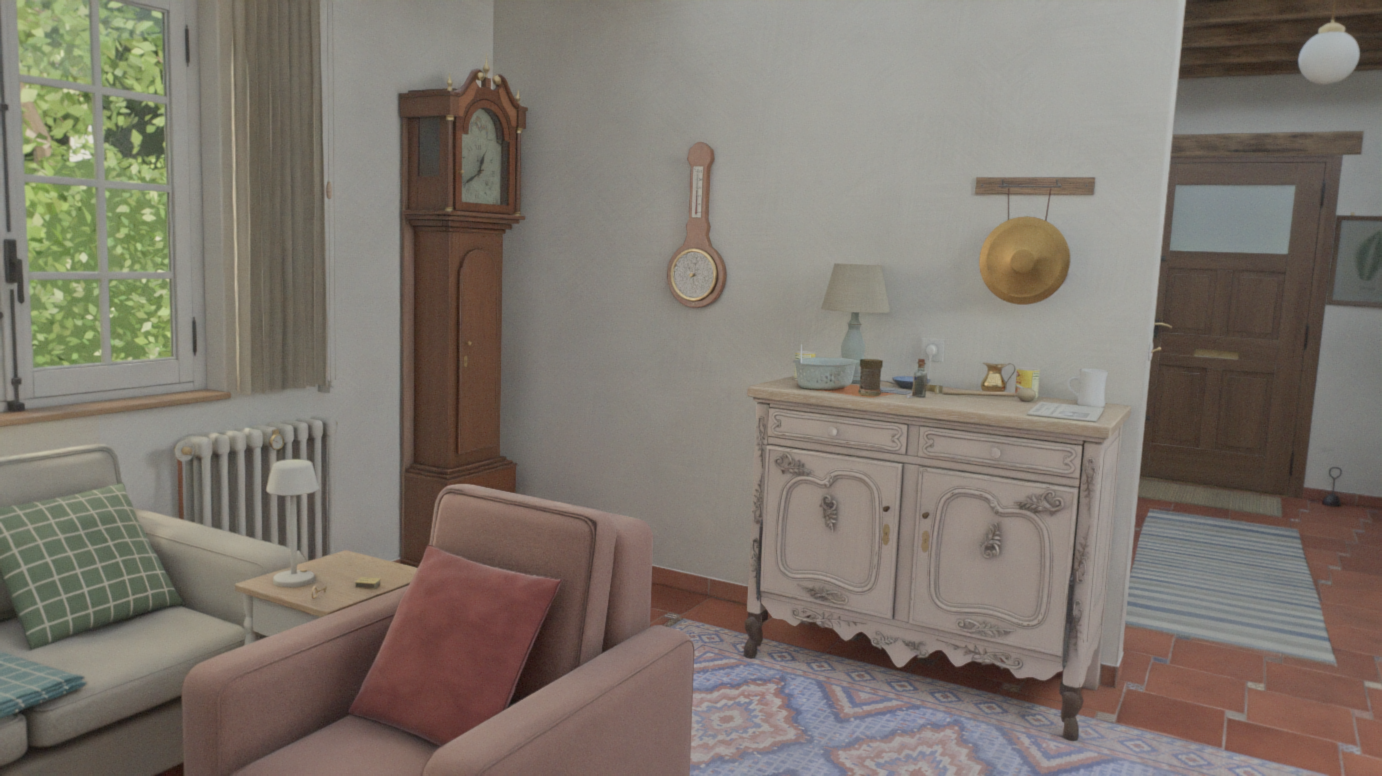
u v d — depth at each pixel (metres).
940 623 3.275
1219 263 6.693
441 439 4.279
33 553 2.542
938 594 3.273
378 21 4.013
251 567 2.714
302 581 2.563
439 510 2.403
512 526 2.273
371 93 4.017
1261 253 6.570
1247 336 6.663
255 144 3.484
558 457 4.636
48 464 2.748
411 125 4.150
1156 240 3.334
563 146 4.463
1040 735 3.143
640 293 4.336
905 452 3.289
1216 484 6.824
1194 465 6.879
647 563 2.328
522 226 4.615
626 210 4.332
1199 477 6.871
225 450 3.418
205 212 3.537
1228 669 3.731
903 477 3.304
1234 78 6.553
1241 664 3.783
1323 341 6.445
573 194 4.460
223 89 3.455
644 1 4.195
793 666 3.594
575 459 4.590
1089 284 3.446
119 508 2.782
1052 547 3.078
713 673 3.509
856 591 3.405
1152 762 3.000
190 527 2.961
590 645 2.195
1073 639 3.085
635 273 4.340
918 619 3.311
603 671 2.073
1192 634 4.059
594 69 4.346
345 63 3.892
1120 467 3.452
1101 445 2.997
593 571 2.188
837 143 3.841
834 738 3.072
